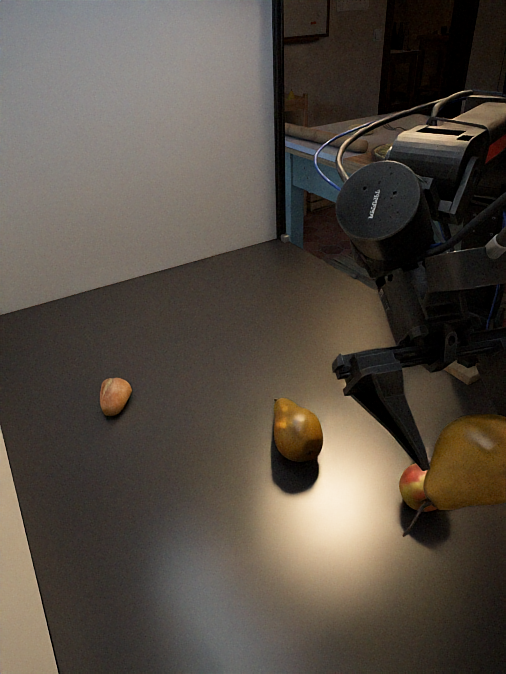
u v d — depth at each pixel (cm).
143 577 59.6
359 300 111.8
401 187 35.4
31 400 88.0
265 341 100.0
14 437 80.5
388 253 37.7
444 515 64.8
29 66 94.9
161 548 62.7
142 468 73.8
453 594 56.3
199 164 121.1
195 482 71.2
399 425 38.6
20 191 104.0
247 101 119.9
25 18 91.2
